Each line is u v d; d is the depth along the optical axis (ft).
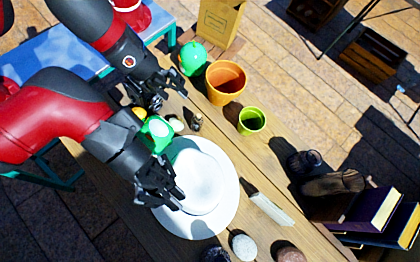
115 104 2.508
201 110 2.631
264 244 2.137
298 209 2.325
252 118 2.550
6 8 1.520
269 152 2.527
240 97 2.771
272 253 2.115
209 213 2.174
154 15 3.113
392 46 6.464
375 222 1.690
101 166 2.222
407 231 1.643
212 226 2.131
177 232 2.068
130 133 1.243
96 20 1.231
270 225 2.213
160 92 1.972
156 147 2.103
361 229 1.814
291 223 2.010
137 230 2.040
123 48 1.323
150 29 3.002
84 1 1.166
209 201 1.829
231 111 2.673
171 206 1.412
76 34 1.287
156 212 2.108
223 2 3.855
